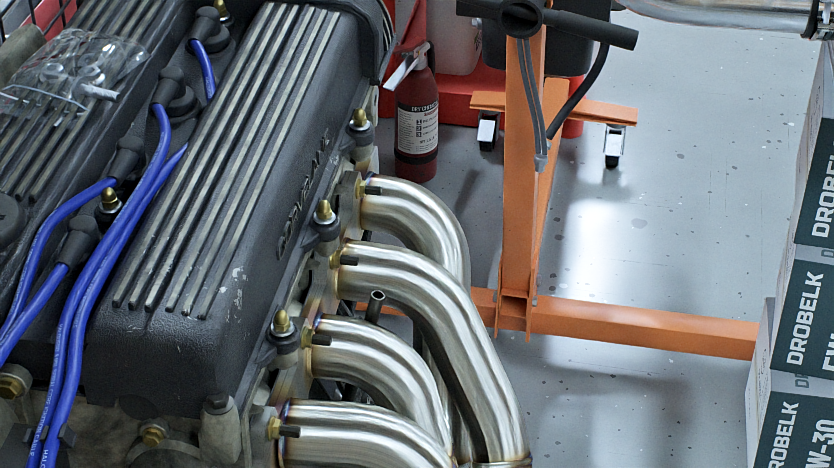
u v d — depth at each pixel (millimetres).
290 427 948
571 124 2997
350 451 971
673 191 2884
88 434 927
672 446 2345
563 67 2195
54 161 966
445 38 3022
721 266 2703
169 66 1109
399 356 1047
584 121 3075
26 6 1685
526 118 2076
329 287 1094
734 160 2969
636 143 3013
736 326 2425
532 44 1957
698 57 3282
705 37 3350
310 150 1022
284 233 966
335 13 1127
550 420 2387
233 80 1046
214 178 955
